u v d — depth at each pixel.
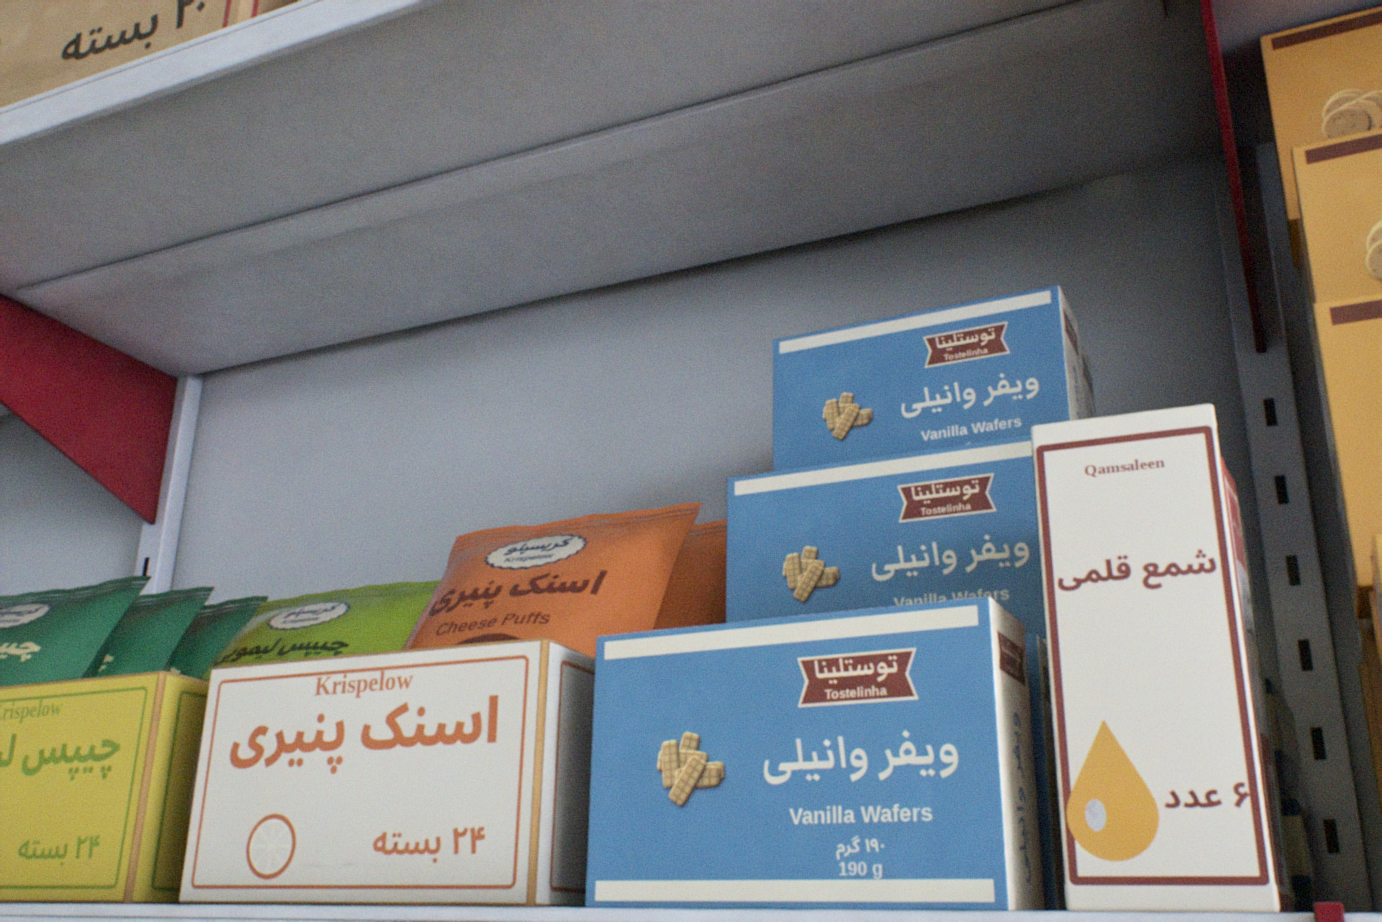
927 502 0.645
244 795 0.606
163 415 1.237
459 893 0.542
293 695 0.613
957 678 0.481
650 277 1.075
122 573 1.237
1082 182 0.908
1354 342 0.531
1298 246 0.739
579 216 0.963
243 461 1.214
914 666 0.490
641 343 1.058
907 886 0.466
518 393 1.097
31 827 0.659
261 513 1.183
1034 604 0.607
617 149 0.868
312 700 0.607
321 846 0.579
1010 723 0.484
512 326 1.123
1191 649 0.451
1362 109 0.714
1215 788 0.435
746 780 0.508
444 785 0.562
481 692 0.569
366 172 0.913
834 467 0.674
